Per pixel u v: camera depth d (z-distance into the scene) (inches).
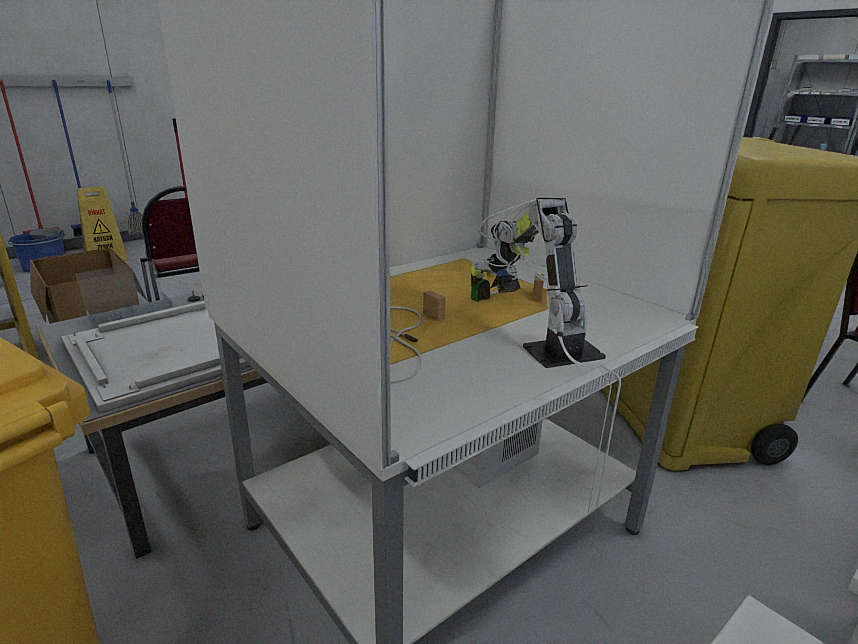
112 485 78.65
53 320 121.95
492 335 61.43
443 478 77.01
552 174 78.61
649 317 66.94
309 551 64.85
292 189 40.19
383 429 38.94
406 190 79.44
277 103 38.74
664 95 63.59
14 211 185.20
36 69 176.87
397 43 70.79
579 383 52.45
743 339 84.61
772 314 84.26
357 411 40.69
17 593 39.53
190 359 75.19
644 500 77.65
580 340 55.99
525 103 79.29
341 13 30.20
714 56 58.50
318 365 44.23
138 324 85.06
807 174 74.07
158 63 198.06
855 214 78.19
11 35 170.39
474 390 50.67
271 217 44.40
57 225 194.37
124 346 78.29
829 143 329.90
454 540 66.83
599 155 72.02
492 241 91.38
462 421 46.11
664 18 61.53
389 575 45.79
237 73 42.79
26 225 188.59
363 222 33.66
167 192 119.77
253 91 41.32
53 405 35.38
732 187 75.51
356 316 37.26
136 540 73.78
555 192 78.96
